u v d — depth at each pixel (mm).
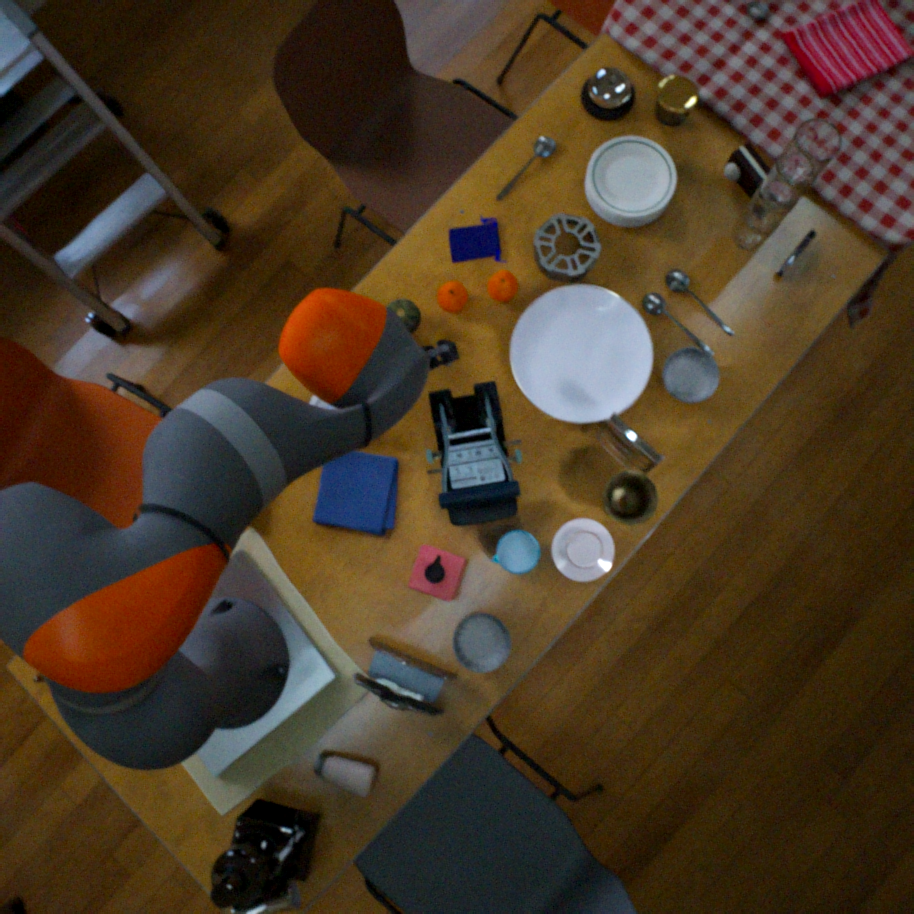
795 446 2051
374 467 1387
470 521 1335
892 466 2022
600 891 1416
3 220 1805
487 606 1344
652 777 1952
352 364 790
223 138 2325
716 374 1336
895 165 1402
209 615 1267
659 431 1367
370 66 1717
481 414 1269
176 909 1992
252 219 2275
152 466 677
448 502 1164
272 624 1336
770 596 1998
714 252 1408
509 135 1475
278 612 1354
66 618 574
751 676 1971
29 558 583
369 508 1377
